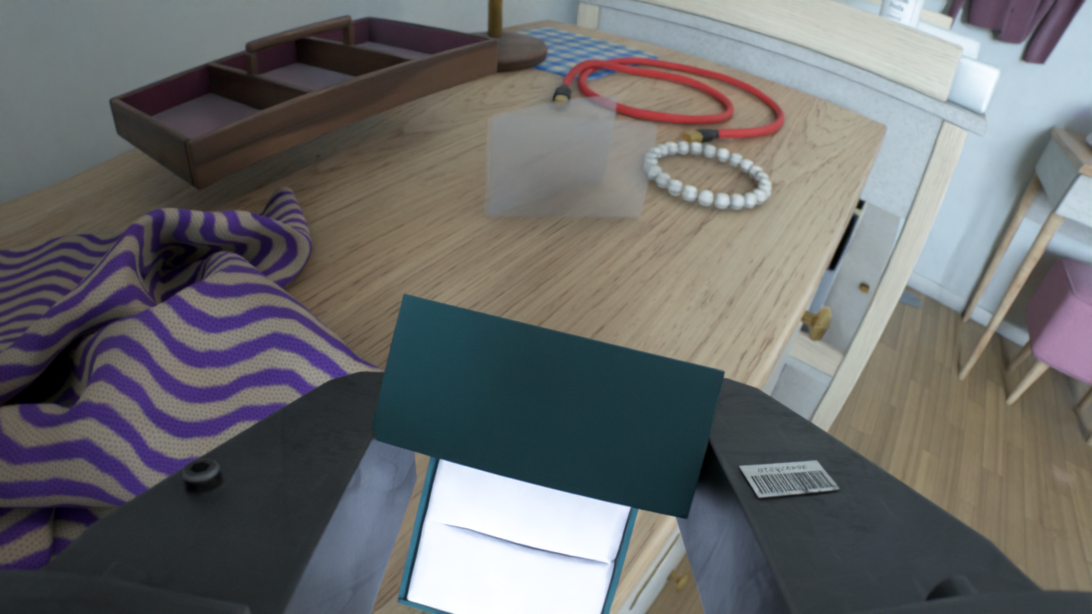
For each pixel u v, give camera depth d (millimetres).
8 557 134
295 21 490
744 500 74
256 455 82
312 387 197
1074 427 1377
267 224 243
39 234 291
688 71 604
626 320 267
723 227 341
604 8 793
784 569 60
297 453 84
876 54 593
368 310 258
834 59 632
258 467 79
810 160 444
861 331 786
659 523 186
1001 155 1476
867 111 642
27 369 153
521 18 760
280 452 83
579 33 710
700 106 515
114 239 287
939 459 1274
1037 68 1302
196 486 70
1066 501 1167
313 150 386
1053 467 1253
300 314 210
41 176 350
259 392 187
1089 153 1117
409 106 458
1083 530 1104
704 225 340
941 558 58
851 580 57
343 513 74
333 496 74
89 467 142
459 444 90
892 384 1487
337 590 69
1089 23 1202
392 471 101
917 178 639
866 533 65
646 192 366
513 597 134
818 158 450
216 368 182
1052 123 1339
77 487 140
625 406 89
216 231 223
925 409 1414
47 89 329
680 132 456
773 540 66
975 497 1177
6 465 135
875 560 60
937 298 1837
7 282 248
